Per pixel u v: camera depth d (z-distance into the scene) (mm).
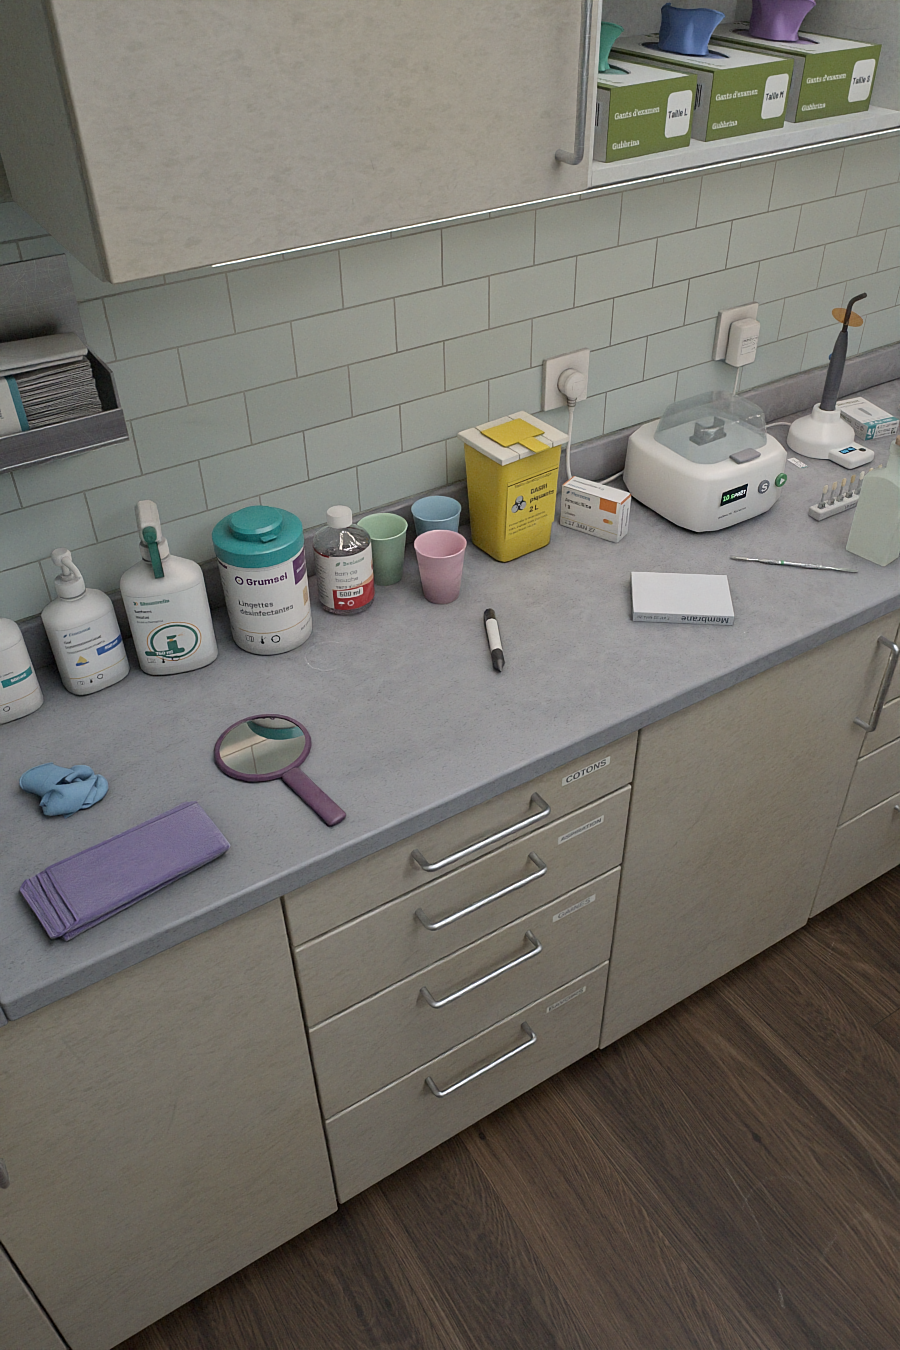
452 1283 1629
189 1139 1296
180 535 1409
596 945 1595
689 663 1371
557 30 962
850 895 2199
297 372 1372
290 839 1145
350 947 1260
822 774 1695
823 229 1744
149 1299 1451
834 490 1714
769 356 1840
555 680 1349
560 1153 1784
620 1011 1769
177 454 1344
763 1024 1968
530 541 1567
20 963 1026
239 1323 1590
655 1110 1841
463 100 950
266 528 1309
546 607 1474
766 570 1536
